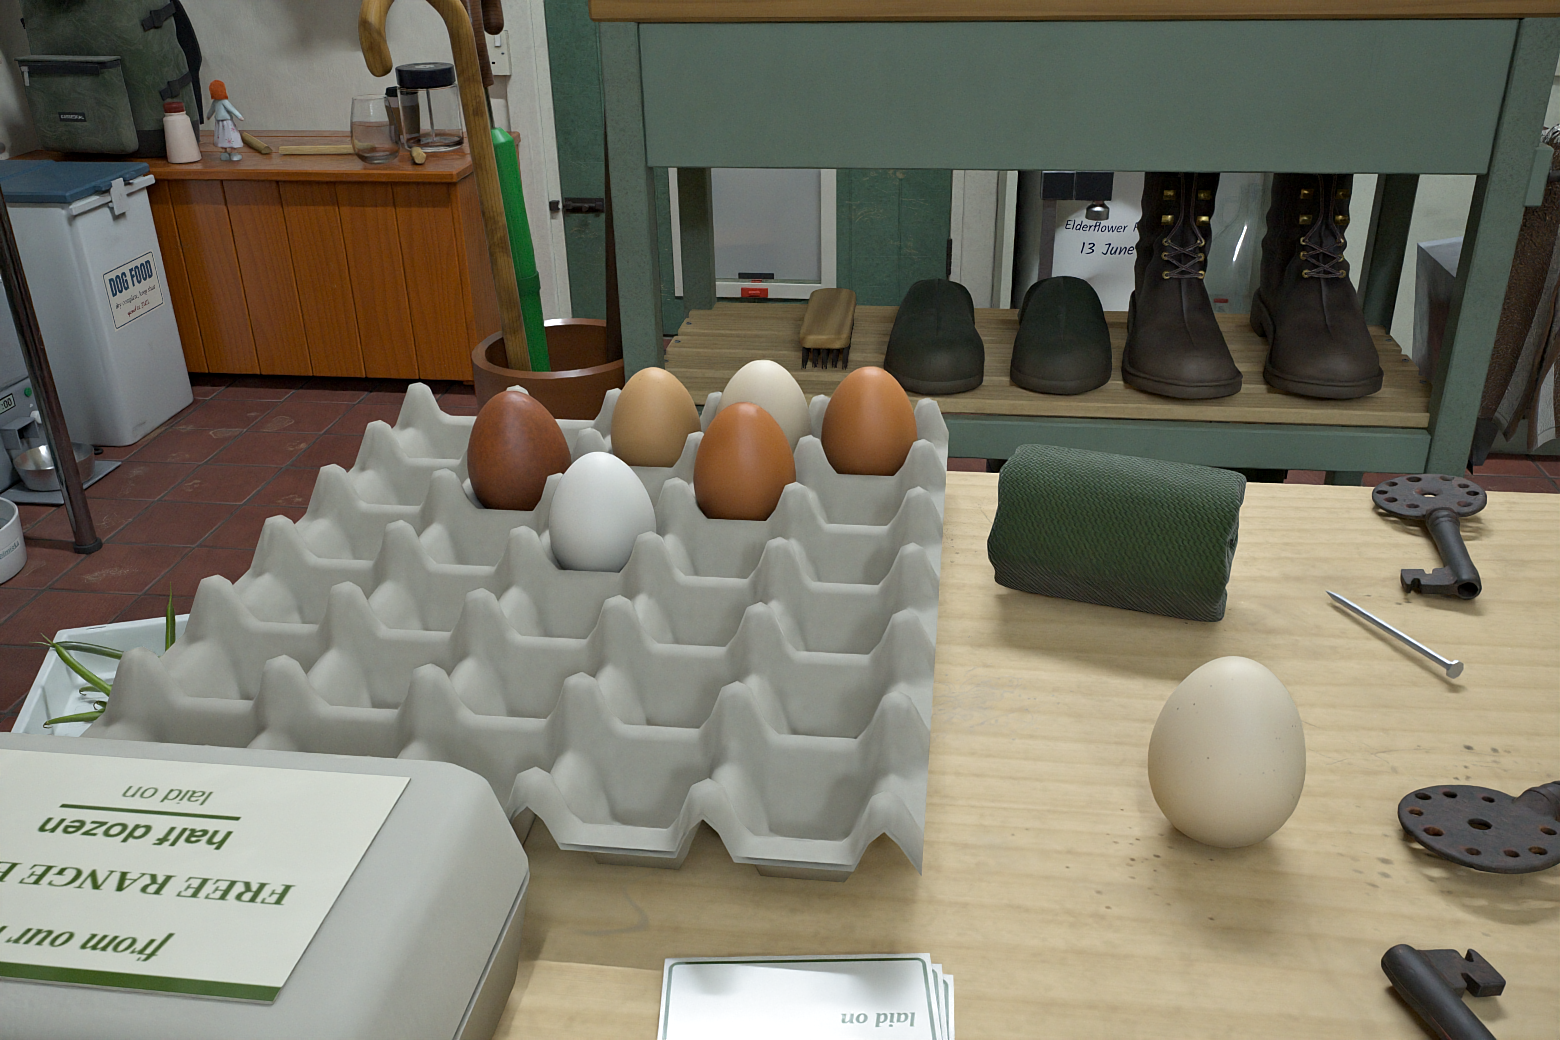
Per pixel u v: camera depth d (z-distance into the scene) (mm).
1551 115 2100
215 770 324
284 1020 255
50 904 283
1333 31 1121
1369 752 438
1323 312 1344
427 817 308
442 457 645
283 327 2745
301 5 2849
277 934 274
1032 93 1174
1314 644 497
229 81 2943
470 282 2653
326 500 554
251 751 333
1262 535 576
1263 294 1470
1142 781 427
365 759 329
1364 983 350
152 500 2348
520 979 357
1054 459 512
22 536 2125
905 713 395
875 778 397
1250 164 1176
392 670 468
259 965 267
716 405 619
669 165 1244
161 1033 254
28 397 2414
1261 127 1162
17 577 2098
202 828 305
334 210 2619
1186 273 1375
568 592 504
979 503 609
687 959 359
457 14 1257
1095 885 385
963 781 429
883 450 577
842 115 1204
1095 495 495
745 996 347
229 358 2792
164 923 278
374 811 309
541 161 2909
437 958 288
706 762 409
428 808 311
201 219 2664
